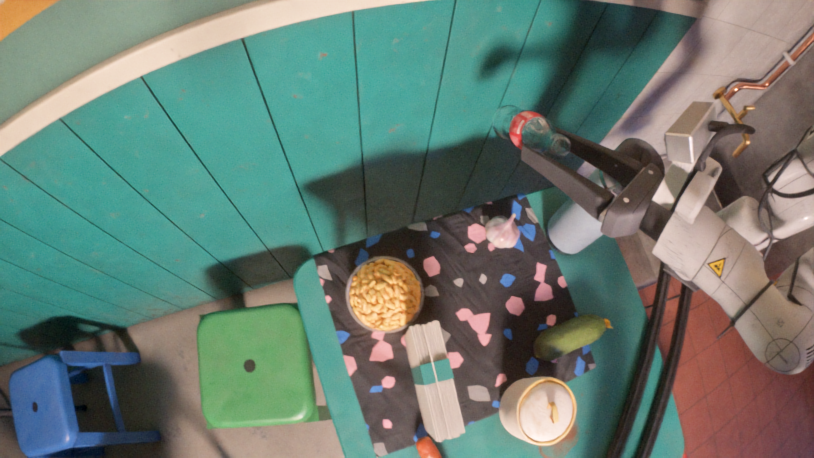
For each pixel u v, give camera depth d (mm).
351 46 466
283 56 448
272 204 817
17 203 462
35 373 782
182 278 1031
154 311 1211
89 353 962
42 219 535
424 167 861
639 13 466
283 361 816
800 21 420
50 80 319
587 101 731
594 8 456
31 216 511
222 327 835
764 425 1120
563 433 450
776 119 792
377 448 516
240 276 1163
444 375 428
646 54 582
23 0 206
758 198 993
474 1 428
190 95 451
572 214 508
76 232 623
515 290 585
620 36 526
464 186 1018
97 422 1162
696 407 1176
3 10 199
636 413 504
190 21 350
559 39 525
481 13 452
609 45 550
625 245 1158
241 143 591
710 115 217
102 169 505
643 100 776
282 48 434
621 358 551
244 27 374
